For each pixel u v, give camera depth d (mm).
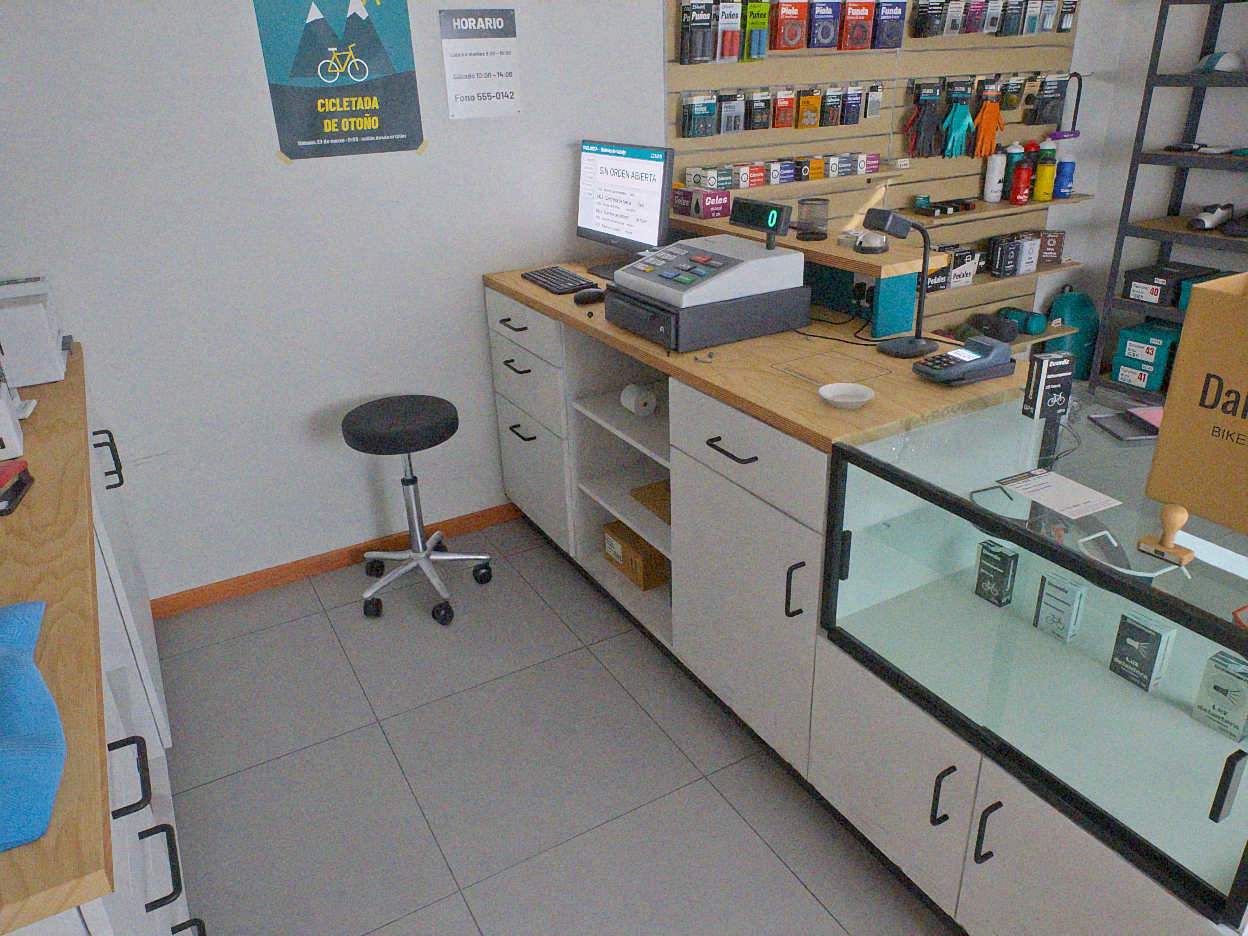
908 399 1769
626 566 2721
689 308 2054
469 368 3058
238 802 2094
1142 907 1254
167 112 2375
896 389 1823
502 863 1909
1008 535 1307
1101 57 4081
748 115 3131
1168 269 3963
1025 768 1395
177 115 2388
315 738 2286
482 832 1988
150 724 2049
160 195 2432
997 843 1474
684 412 2027
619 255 3163
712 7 2916
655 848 1931
